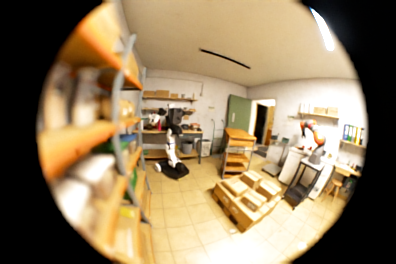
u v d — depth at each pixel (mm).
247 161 1712
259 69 1785
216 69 2237
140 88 856
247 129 3365
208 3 381
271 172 1787
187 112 2763
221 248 433
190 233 645
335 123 734
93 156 347
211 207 1096
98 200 210
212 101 2967
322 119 1061
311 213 425
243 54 1362
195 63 1979
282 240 294
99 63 257
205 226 763
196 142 3031
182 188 1479
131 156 774
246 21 571
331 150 796
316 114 1096
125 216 390
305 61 794
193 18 635
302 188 823
